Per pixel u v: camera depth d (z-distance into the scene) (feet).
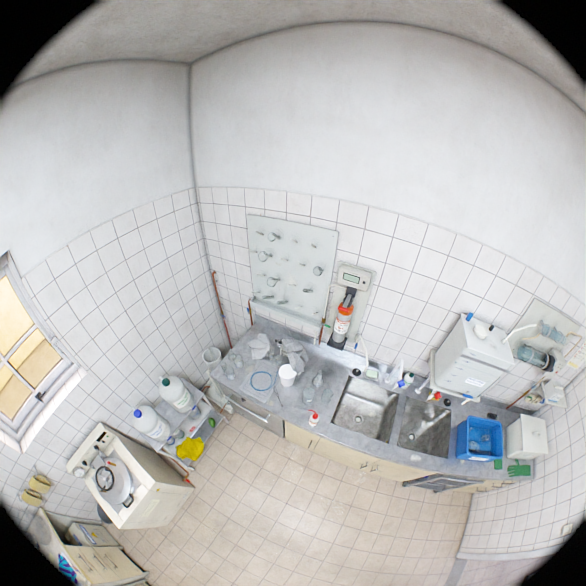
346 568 2.579
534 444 2.069
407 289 3.472
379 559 2.680
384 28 1.069
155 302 4.300
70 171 1.584
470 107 1.376
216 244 5.042
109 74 1.091
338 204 3.194
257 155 3.245
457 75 1.148
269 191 3.578
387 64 1.511
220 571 2.276
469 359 2.560
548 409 2.524
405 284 3.440
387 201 2.826
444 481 3.417
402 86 1.662
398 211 2.834
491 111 1.224
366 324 4.362
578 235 1.155
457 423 3.634
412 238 2.940
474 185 2.018
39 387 1.819
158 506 2.743
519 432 2.578
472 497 3.537
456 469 2.778
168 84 2.222
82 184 1.904
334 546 3.245
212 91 2.630
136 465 2.840
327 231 3.520
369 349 4.742
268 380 4.667
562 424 1.729
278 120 2.700
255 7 0.850
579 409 1.330
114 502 1.886
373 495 4.487
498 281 2.491
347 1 0.683
